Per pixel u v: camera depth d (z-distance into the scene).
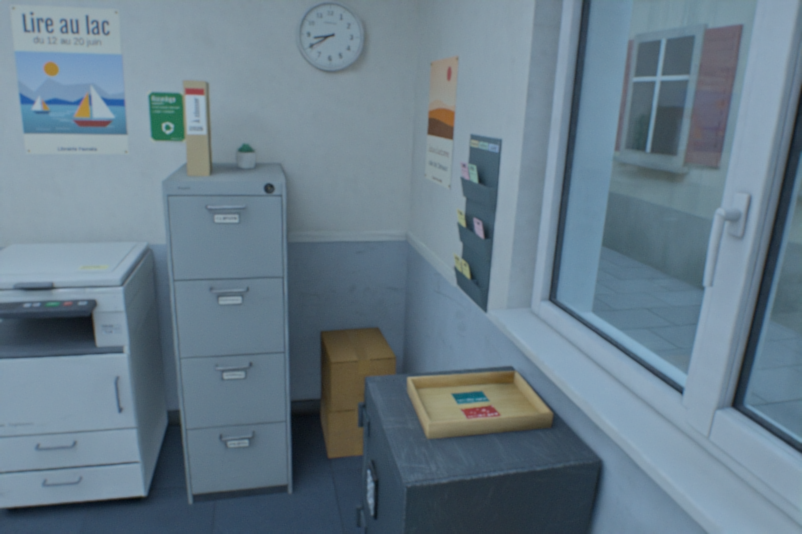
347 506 2.273
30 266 2.000
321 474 2.465
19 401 1.934
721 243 0.946
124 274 1.990
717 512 0.829
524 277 1.664
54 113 2.277
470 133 1.931
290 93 2.488
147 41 2.291
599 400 1.156
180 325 2.022
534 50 1.479
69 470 2.051
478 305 1.883
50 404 1.965
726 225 0.907
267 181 1.957
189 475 2.196
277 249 2.032
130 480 2.120
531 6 1.463
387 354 2.549
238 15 2.348
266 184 1.957
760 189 0.839
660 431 1.047
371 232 2.746
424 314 2.559
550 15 1.463
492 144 1.731
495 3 1.690
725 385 0.930
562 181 1.516
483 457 1.163
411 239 2.670
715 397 0.937
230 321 2.063
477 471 1.117
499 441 1.223
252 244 2.004
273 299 2.080
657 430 1.050
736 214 0.861
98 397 2.001
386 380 1.476
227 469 2.229
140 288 2.213
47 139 2.297
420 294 2.617
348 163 2.639
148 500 2.238
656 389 1.118
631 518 1.098
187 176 2.002
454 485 1.091
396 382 1.467
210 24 2.332
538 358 1.355
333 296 2.804
